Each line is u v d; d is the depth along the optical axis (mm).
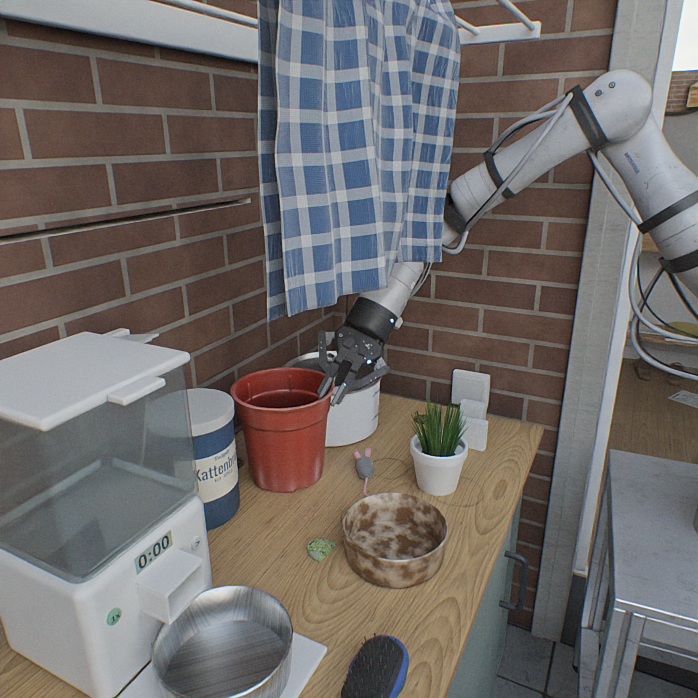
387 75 600
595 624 1211
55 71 647
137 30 717
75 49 665
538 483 1251
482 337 1203
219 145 912
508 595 1218
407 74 604
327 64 485
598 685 808
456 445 872
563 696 1222
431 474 860
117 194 749
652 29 900
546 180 1049
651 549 842
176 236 857
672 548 843
